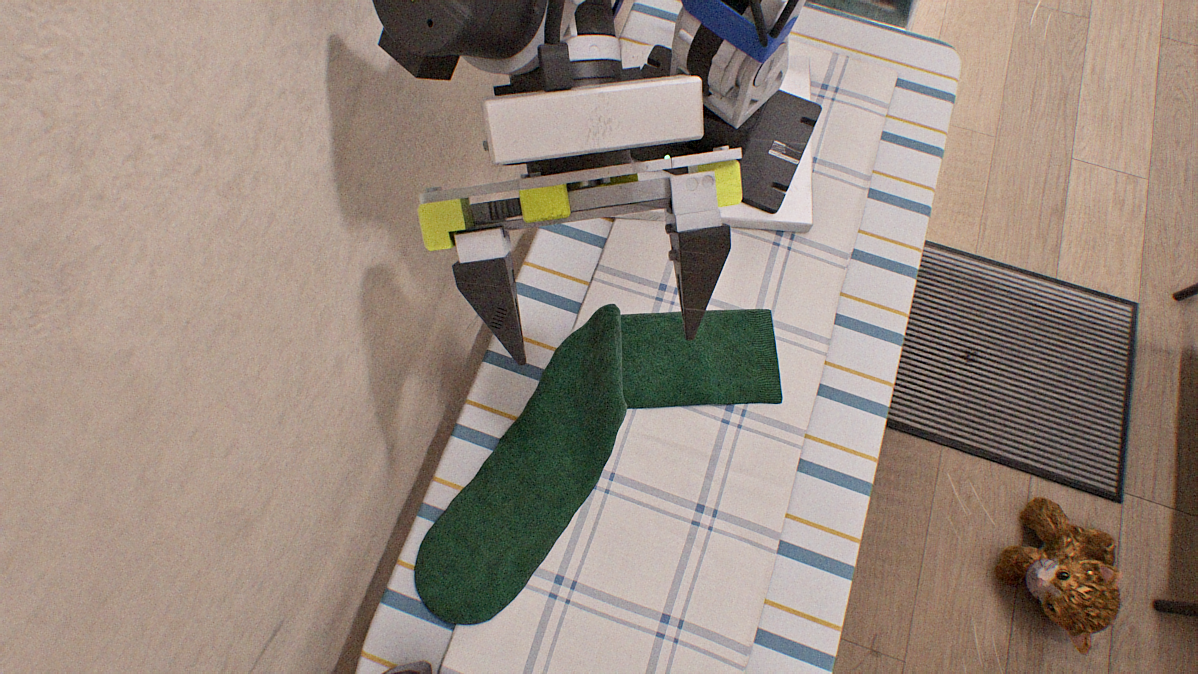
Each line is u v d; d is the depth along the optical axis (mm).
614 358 532
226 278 279
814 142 650
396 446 542
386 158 377
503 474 535
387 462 534
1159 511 1367
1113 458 1395
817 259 608
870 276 607
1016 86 1717
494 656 497
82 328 219
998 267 1542
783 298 595
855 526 535
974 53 1752
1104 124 1679
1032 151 1652
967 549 1341
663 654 500
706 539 527
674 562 521
